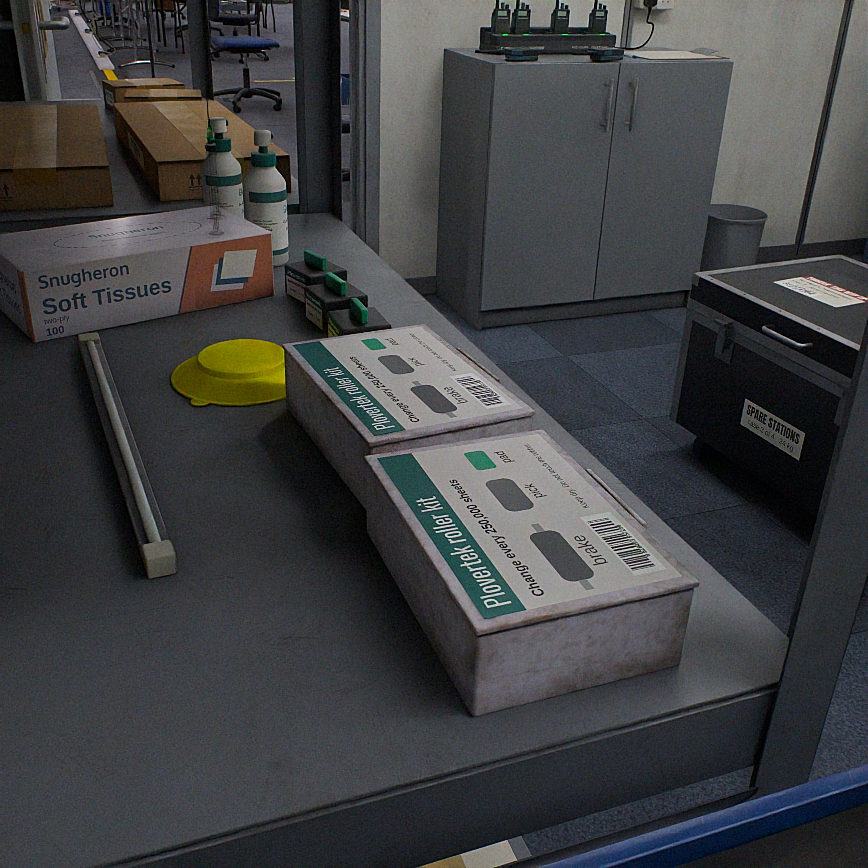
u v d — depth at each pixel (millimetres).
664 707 441
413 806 402
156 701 434
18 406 693
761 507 2426
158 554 511
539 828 440
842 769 1659
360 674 454
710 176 3485
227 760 404
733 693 451
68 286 795
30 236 853
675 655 462
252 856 381
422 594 475
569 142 3226
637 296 3659
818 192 4256
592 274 3490
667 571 449
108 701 433
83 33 11773
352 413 587
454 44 3395
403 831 407
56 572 517
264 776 397
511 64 3037
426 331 712
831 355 2080
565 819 444
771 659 473
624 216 3430
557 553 460
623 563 454
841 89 4059
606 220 3411
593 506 499
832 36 3929
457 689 445
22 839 366
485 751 414
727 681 458
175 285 853
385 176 3518
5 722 420
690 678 459
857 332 2108
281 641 473
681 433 2778
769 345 2242
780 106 3989
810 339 2127
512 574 443
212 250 862
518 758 415
